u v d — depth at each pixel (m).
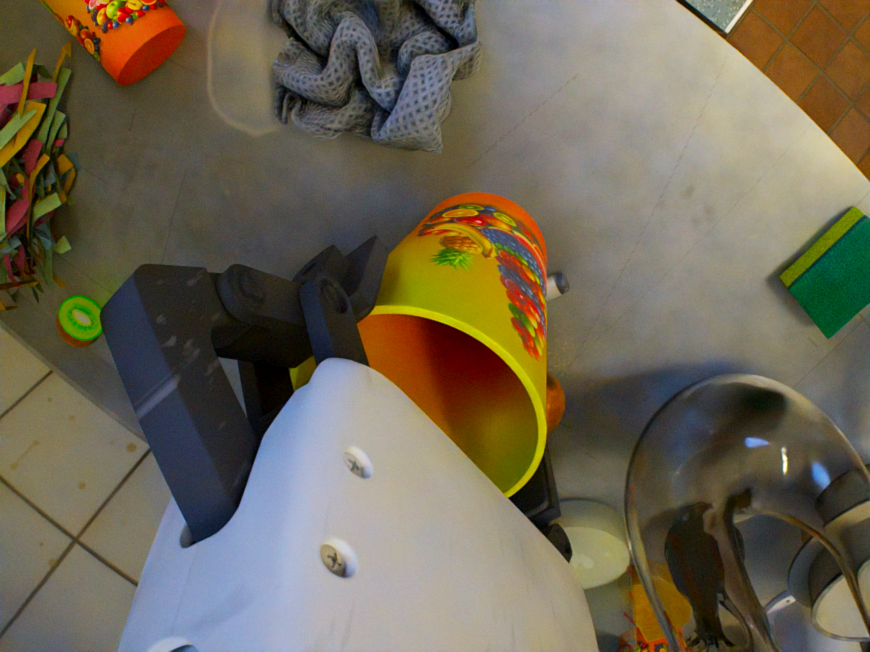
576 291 0.401
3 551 0.394
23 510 0.430
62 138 0.415
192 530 0.080
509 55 0.327
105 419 0.550
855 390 0.377
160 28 0.320
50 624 0.378
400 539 0.077
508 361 0.147
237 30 0.356
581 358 0.430
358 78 0.341
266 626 0.055
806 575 0.410
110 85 0.400
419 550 0.079
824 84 0.934
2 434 0.464
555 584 0.116
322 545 0.067
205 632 0.058
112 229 0.480
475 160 0.370
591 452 0.476
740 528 0.482
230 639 0.055
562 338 0.425
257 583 0.061
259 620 0.056
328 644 0.056
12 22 0.385
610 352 0.420
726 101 0.304
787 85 0.963
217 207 0.439
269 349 0.119
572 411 0.458
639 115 0.326
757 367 0.393
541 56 0.322
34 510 0.437
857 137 0.963
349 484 0.077
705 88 0.304
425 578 0.076
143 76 0.368
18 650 0.348
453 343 0.262
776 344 0.379
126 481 0.518
